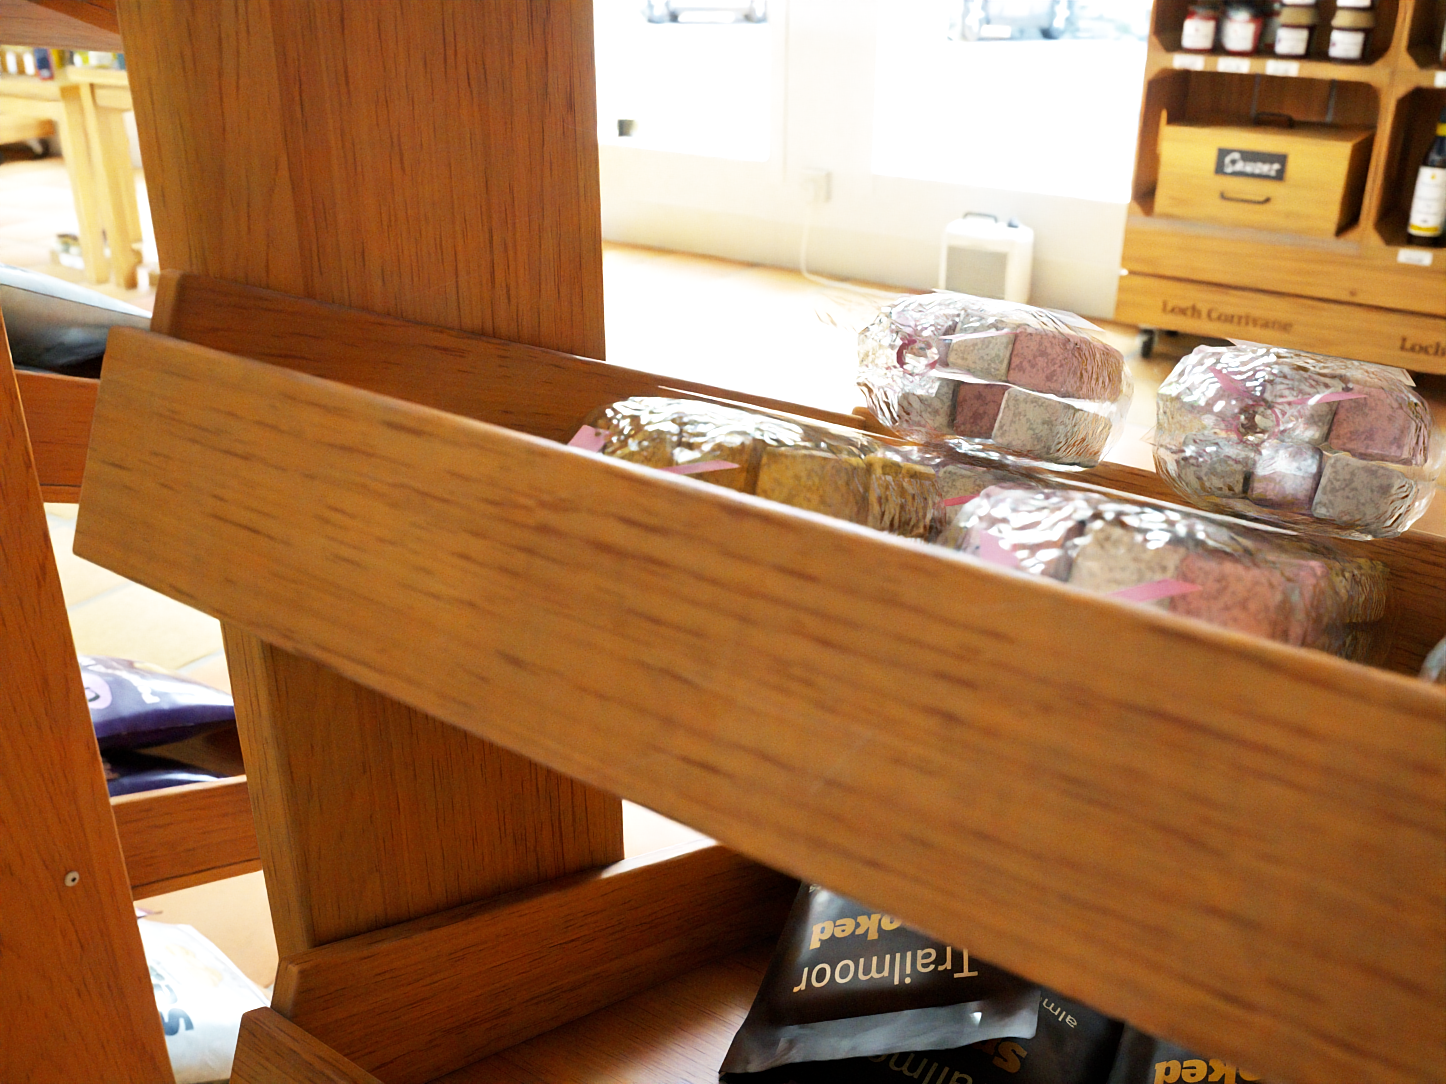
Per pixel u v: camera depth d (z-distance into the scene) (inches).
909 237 150.24
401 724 16.87
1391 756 6.65
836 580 8.32
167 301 12.54
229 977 42.65
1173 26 120.37
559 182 16.82
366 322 14.34
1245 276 118.66
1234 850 7.04
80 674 30.15
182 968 40.70
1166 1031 7.20
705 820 8.78
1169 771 7.23
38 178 214.90
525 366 16.51
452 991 18.32
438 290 15.63
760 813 8.56
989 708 7.77
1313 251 114.83
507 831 19.15
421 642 10.16
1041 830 7.59
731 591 8.72
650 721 9.03
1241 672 7.04
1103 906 7.40
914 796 8.01
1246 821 7.01
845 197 152.91
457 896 18.59
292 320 13.57
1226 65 113.41
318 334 13.87
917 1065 20.28
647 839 62.67
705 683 8.81
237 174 13.13
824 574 8.36
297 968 15.90
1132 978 7.30
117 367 12.27
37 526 28.45
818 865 8.34
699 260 163.60
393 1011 17.42
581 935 20.58
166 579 11.81
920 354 19.88
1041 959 7.57
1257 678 7.00
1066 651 7.54
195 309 12.64
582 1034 20.71
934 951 20.63
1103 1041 21.26
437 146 15.09
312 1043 15.44
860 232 153.13
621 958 21.69
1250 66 112.40
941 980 20.19
